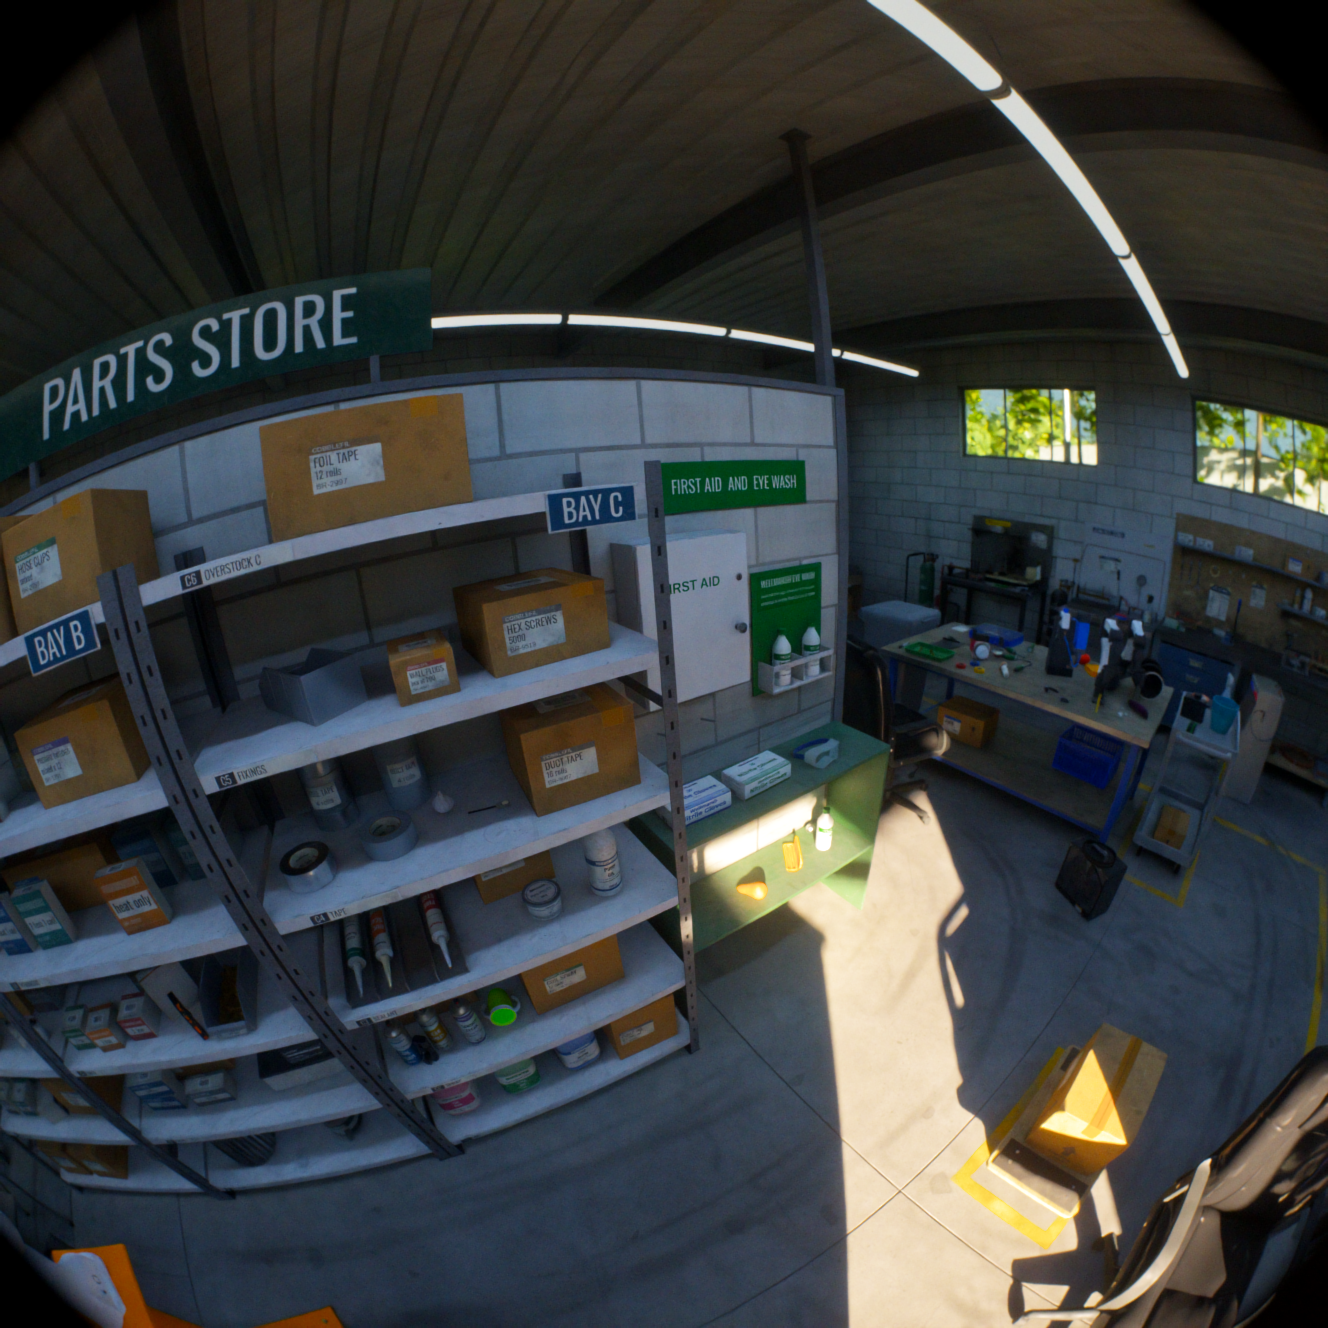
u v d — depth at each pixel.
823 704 2.119
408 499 0.802
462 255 2.241
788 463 1.669
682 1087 1.537
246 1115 0.849
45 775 0.515
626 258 2.651
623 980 1.496
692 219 2.124
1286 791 2.088
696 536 1.421
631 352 4.583
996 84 0.472
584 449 1.319
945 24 0.338
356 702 0.920
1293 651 2.065
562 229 2.119
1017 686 2.563
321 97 0.647
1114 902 1.913
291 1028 0.872
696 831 1.571
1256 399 1.952
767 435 1.603
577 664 1.048
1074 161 0.679
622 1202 1.118
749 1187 1.146
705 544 1.419
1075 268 1.914
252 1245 0.633
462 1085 1.291
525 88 0.924
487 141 1.204
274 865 0.960
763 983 1.960
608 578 1.467
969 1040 1.510
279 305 0.815
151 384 0.696
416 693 0.909
